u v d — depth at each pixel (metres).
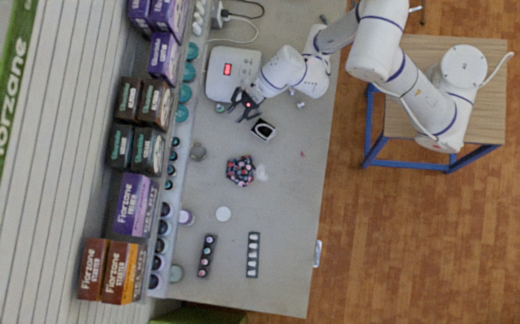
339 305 3.296
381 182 3.378
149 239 1.799
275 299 2.434
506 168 3.357
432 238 3.323
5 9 1.082
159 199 1.814
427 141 2.251
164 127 1.792
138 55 1.879
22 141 1.227
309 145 2.514
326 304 3.300
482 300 3.265
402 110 2.507
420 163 3.248
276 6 2.604
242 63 2.479
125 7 1.734
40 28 1.248
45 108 1.311
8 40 1.107
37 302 1.403
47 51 1.284
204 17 2.191
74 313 1.653
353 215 3.359
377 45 1.742
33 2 1.180
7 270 1.236
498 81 2.505
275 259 2.456
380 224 3.346
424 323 3.263
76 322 1.677
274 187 2.497
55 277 1.489
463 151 3.381
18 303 1.306
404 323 3.267
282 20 2.594
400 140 3.405
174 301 3.034
